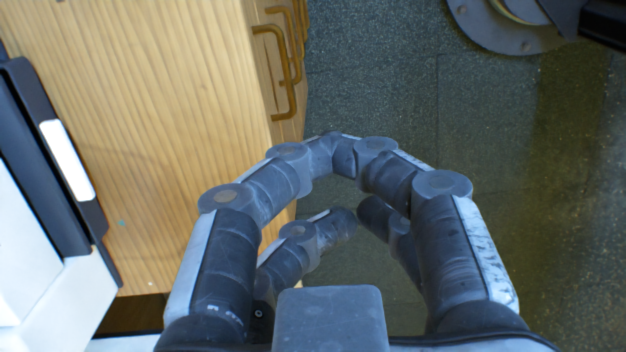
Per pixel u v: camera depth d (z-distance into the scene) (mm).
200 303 90
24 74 340
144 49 356
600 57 1184
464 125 1299
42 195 370
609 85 1225
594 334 1778
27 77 343
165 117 388
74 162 368
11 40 354
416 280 150
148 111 385
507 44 1126
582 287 1639
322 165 155
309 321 52
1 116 332
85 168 418
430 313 93
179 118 388
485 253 96
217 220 116
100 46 356
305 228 172
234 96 376
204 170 416
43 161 356
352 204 1457
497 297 86
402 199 129
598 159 1350
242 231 115
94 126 394
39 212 380
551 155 1346
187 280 97
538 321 1741
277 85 576
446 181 123
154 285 498
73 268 407
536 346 68
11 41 354
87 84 373
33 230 362
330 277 1633
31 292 351
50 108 367
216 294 92
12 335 330
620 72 1204
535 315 1723
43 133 352
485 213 1466
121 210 443
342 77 1229
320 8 1133
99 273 446
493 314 81
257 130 393
